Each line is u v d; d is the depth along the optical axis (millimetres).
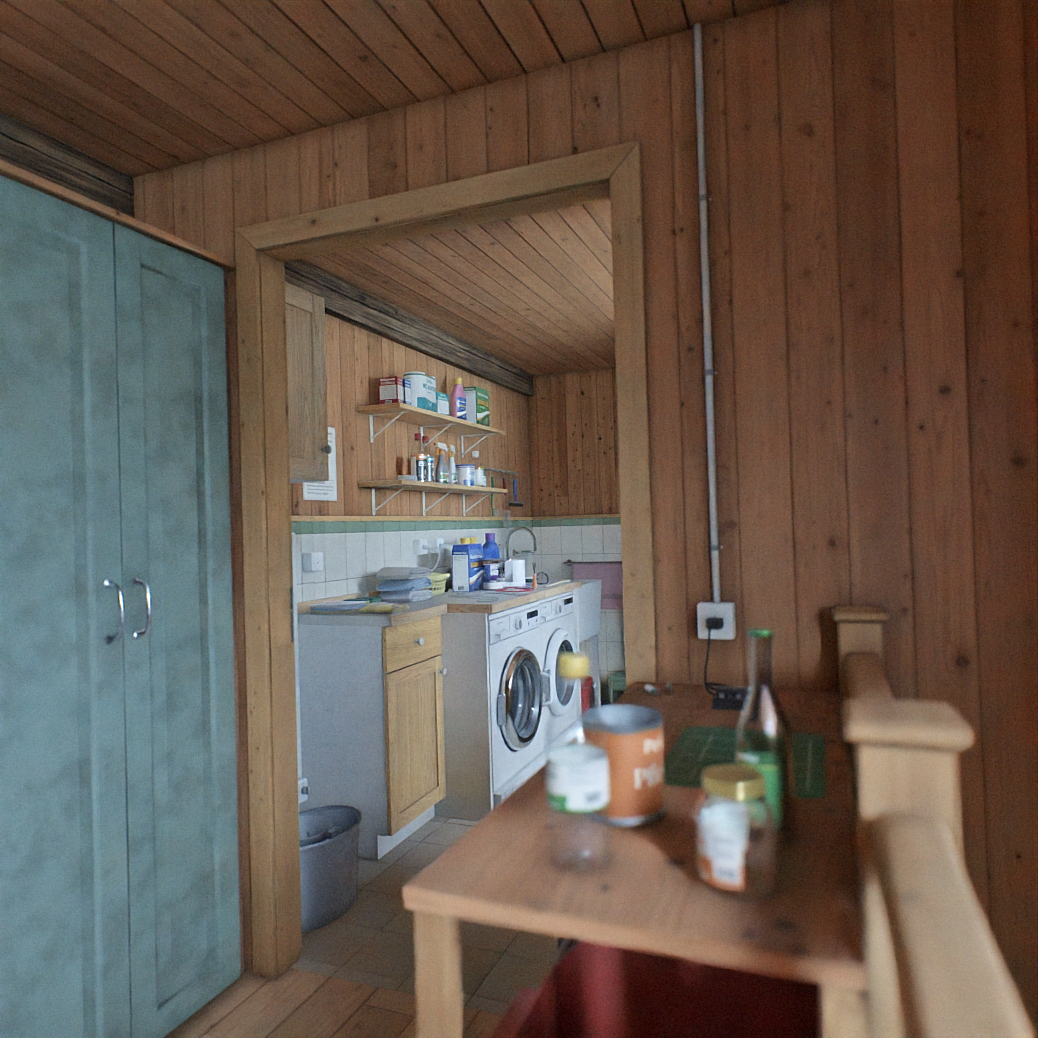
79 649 1664
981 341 1473
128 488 1791
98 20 1596
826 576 1574
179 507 1932
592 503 5286
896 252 1527
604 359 4986
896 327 1527
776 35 1614
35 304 1595
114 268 1780
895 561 1527
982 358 1472
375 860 2806
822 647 1577
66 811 1622
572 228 2775
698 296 1671
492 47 1720
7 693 1514
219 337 2080
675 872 768
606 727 892
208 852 1988
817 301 1582
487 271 3210
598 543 5261
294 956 2149
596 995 1032
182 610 1930
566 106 1785
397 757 2846
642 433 1701
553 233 2816
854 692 1157
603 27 1662
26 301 1577
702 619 1623
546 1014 1014
